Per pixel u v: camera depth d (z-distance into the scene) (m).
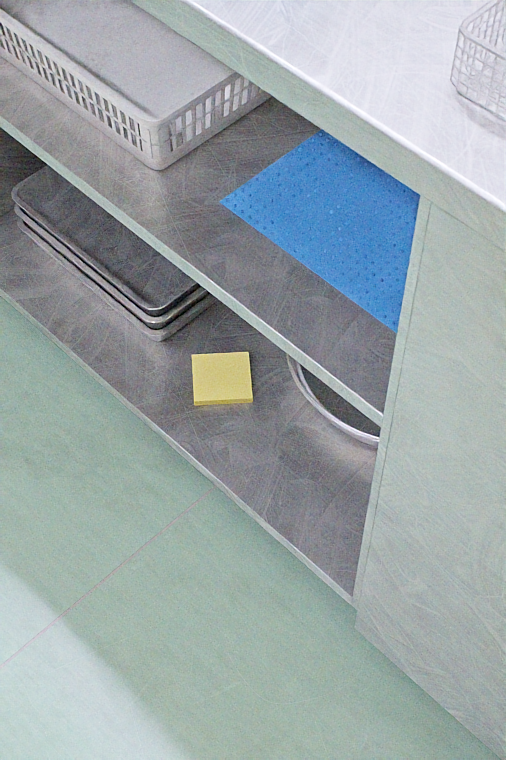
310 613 1.493
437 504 1.052
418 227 0.871
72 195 1.673
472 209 0.751
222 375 1.546
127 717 1.414
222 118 1.304
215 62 1.390
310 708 1.421
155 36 1.417
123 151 1.306
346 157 1.299
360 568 1.308
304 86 0.804
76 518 1.571
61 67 1.287
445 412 0.954
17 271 1.663
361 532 1.424
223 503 1.585
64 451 1.632
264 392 1.543
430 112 0.780
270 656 1.459
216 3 0.846
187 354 1.579
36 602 1.500
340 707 1.422
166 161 1.277
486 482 0.971
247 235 1.234
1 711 1.418
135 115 1.210
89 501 1.586
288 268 1.207
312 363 1.142
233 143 1.314
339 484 1.463
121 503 1.584
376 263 1.209
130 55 1.397
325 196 1.264
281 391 1.544
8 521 1.568
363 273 1.201
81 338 1.594
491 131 0.770
